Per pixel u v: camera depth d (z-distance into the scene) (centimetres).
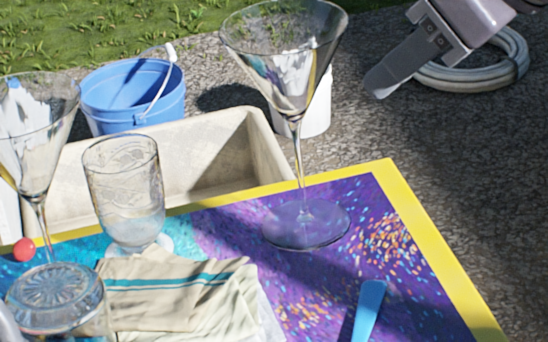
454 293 104.2
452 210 291.3
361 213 116.1
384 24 383.9
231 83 360.1
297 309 104.6
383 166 123.1
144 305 104.5
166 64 319.1
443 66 355.3
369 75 84.1
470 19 74.6
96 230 118.6
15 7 430.7
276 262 110.8
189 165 292.9
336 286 106.8
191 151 291.2
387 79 83.4
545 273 266.1
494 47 362.5
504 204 291.0
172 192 295.5
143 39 391.9
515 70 339.7
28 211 260.6
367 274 107.8
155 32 397.7
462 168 306.8
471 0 74.1
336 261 109.9
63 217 291.2
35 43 401.4
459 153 313.1
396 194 118.5
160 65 320.6
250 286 105.5
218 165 295.0
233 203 120.0
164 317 101.9
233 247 113.5
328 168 313.7
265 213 117.9
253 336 99.8
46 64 386.3
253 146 293.8
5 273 113.6
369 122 331.7
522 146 312.7
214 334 100.0
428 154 314.3
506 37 356.9
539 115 325.3
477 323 100.4
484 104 333.6
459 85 338.4
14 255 113.9
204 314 103.2
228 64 371.1
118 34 399.7
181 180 294.4
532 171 302.1
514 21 376.6
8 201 235.6
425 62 80.7
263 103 347.3
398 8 393.2
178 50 383.4
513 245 276.4
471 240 280.0
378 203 117.3
